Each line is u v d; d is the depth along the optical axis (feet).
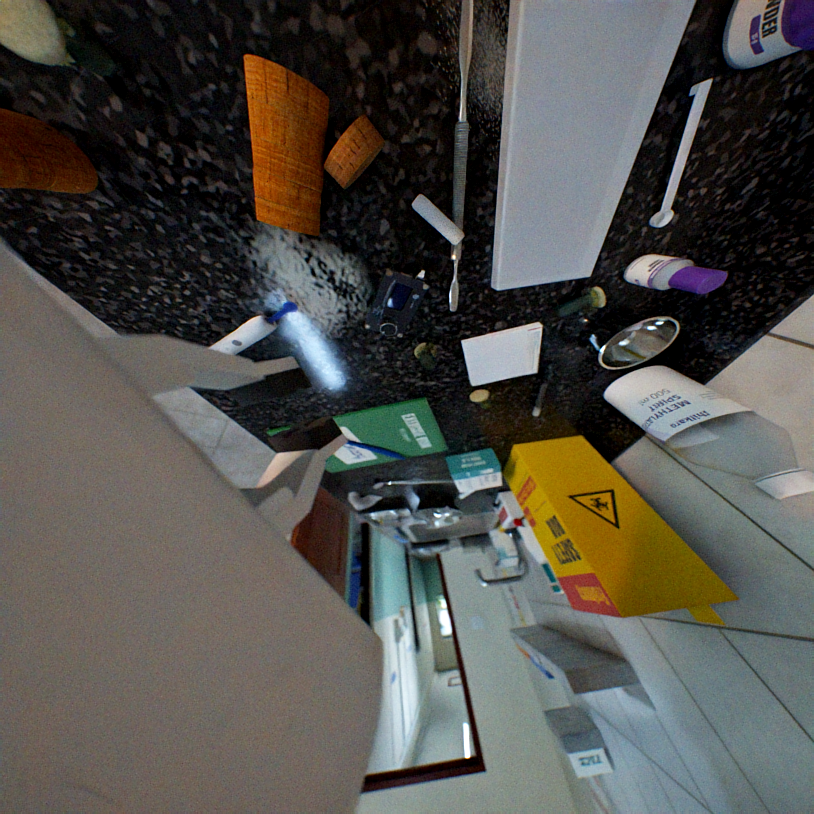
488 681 5.354
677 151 0.503
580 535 1.058
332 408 1.012
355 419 1.062
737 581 0.945
